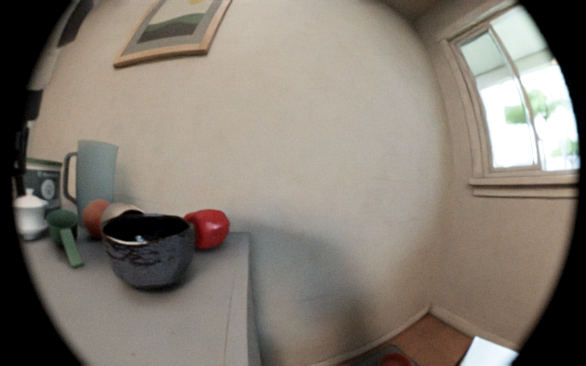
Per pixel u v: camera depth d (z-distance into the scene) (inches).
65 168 4.56
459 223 24.87
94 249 4.28
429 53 28.82
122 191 11.37
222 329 3.42
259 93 16.00
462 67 21.08
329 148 17.93
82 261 2.62
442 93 28.55
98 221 5.37
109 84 10.12
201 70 14.20
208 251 9.35
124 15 8.75
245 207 15.31
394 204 20.57
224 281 6.34
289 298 16.05
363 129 19.41
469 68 19.33
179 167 13.60
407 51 25.19
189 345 2.36
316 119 17.64
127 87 11.27
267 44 16.37
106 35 8.11
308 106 17.45
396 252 20.73
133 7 9.12
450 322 17.41
